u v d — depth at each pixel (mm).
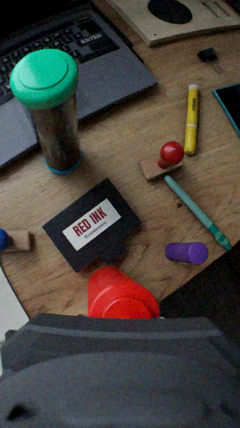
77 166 349
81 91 346
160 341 103
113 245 334
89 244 330
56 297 334
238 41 433
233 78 415
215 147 390
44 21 349
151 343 101
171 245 345
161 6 392
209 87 403
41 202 346
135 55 366
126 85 357
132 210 342
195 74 403
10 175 343
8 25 315
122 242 354
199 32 409
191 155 382
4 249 273
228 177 387
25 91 155
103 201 338
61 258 341
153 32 382
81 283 341
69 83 161
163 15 389
